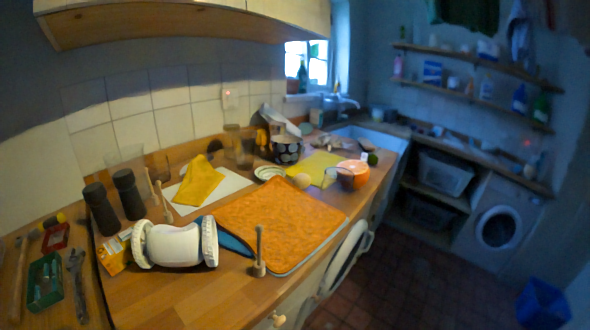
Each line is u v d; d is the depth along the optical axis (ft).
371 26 4.864
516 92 1.913
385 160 2.415
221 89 2.500
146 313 0.788
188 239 0.942
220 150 2.795
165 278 0.992
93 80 1.417
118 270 0.982
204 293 0.923
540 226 1.481
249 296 0.911
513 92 2.030
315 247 1.147
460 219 3.951
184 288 0.944
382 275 3.934
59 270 0.862
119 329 0.682
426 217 4.821
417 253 4.297
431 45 3.465
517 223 2.085
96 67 1.397
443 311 2.646
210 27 1.643
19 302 0.566
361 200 1.609
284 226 1.331
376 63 5.422
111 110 1.675
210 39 2.102
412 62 4.462
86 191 1.072
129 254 1.037
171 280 0.983
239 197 1.663
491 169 2.604
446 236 4.292
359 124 4.745
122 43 1.465
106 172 1.836
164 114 2.115
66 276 0.883
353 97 5.496
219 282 0.987
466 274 3.205
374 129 4.474
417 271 3.791
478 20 0.945
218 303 0.875
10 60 0.709
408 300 3.188
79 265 0.952
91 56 1.310
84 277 0.910
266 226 1.338
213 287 0.958
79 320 0.642
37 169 1.284
